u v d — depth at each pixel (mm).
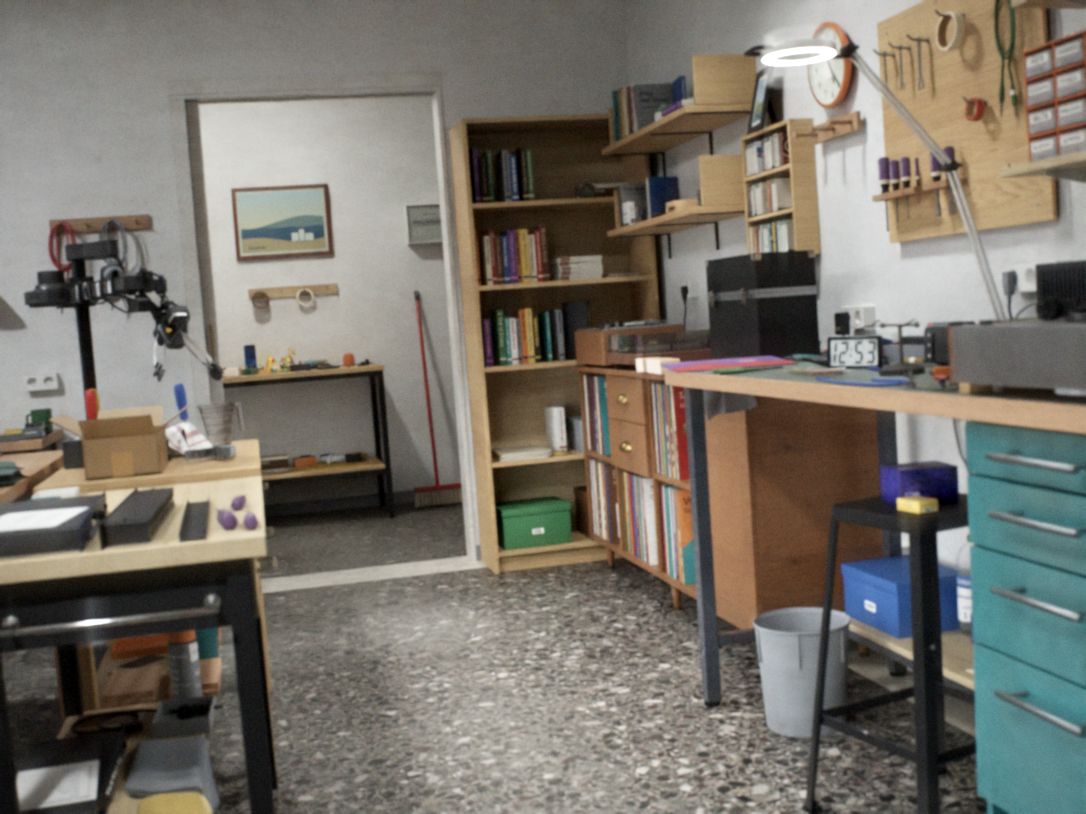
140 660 3317
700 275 4802
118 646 3488
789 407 3366
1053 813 1754
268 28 5081
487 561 5259
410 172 7261
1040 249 2719
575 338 5020
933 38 3004
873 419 3428
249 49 5068
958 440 3096
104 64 4938
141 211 5007
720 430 3549
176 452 3251
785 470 3374
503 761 2927
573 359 5257
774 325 3442
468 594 4758
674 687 3405
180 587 2018
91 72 4928
